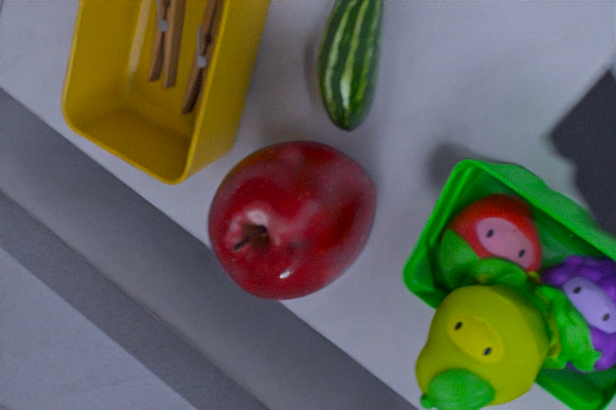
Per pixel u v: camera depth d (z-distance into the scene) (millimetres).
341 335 759
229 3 681
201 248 880
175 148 762
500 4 657
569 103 651
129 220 876
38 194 863
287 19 724
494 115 674
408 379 743
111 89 783
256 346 819
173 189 797
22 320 806
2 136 900
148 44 774
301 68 727
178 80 769
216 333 816
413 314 730
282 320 850
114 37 764
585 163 127
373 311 743
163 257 857
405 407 824
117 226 866
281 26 727
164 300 823
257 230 672
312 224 657
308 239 658
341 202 667
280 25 727
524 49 656
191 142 716
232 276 682
